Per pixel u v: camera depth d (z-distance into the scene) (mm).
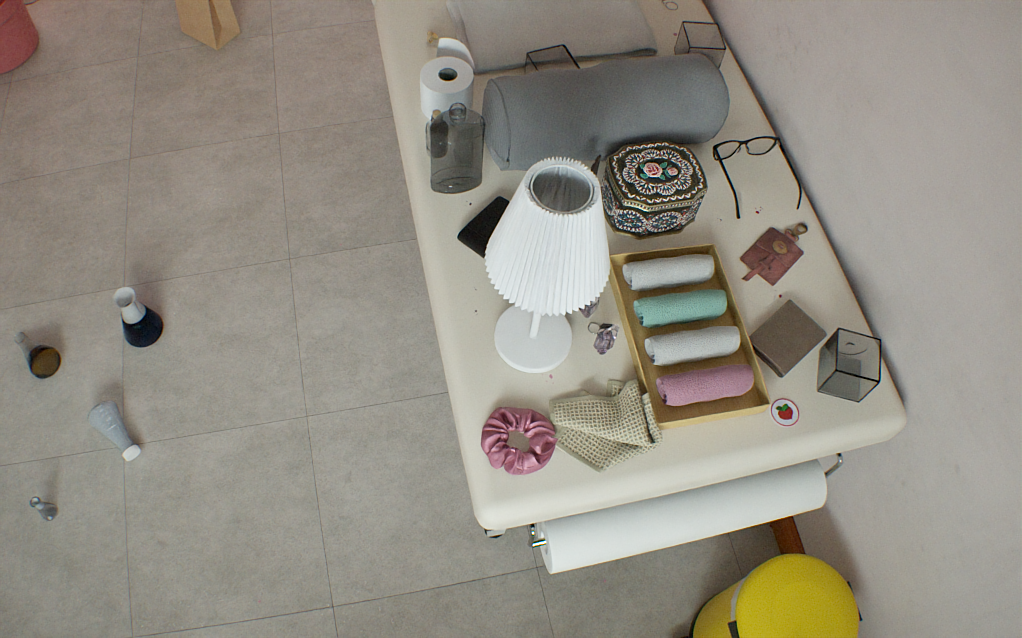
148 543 1712
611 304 1293
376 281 2081
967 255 1077
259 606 1667
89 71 2404
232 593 1676
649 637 1690
